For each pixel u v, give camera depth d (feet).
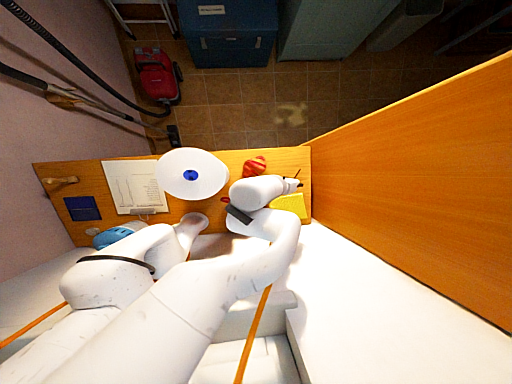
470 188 0.735
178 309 0.340
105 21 3.120
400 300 0.904
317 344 0.710
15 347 0.799
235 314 0.872
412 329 0.744
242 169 1.859
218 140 4.440
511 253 0.647
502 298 0.687
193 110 4.166
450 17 3.961
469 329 0.726
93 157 2.420
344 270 1.199
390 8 2.767
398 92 4.512
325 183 1.941
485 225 0.705
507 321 0.682
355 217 1.510
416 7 3.489
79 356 0.276
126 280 0.692
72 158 2.103
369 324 0.781
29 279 1.378
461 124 0.734
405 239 1.067
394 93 4.510
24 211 1.565
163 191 1.833
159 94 3.464
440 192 0.846
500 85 0.616
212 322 0.361
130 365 0.259
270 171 1.897
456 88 0.734
